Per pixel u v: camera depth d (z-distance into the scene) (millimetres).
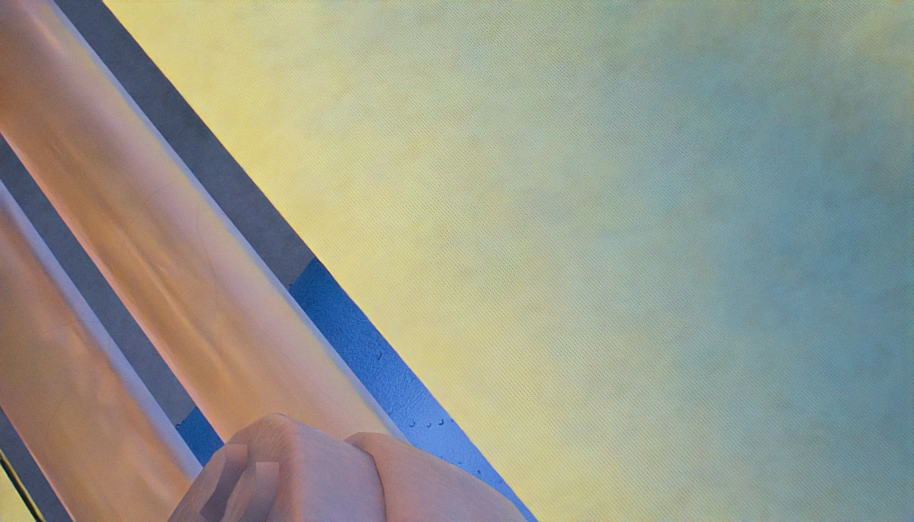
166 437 337
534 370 311
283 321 327
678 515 290
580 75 346
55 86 369
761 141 327
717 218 321
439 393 316
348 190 342
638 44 346
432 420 848
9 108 373
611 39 349
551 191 331
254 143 355
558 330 314
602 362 308
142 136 359
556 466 302
